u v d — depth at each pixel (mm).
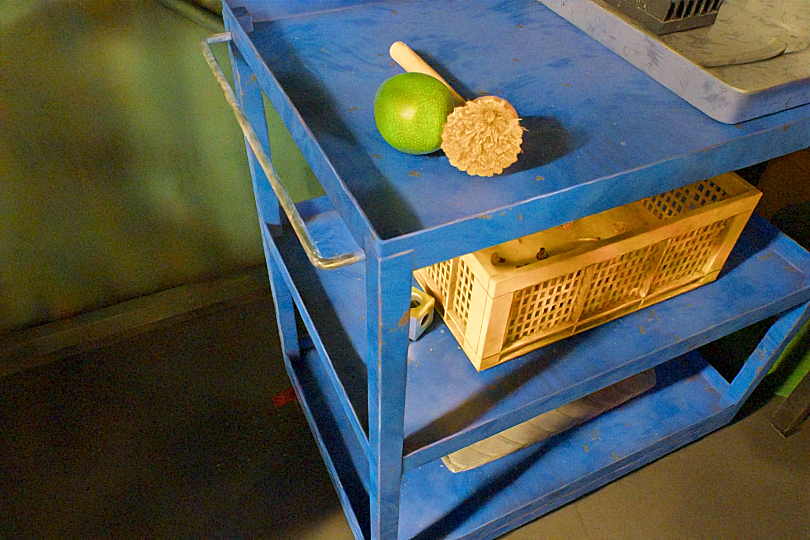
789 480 1218
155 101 1130
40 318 1340
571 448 1072
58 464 1188
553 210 488
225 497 1154
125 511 1129
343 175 538
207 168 1279
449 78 667
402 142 533
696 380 1183
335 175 481
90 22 1009
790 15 775
